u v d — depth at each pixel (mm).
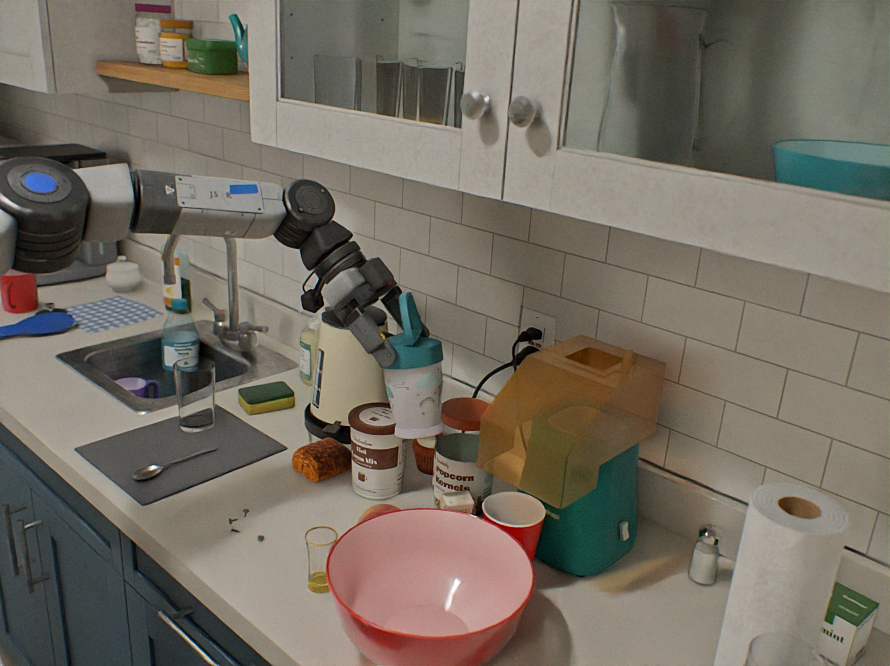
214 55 1664
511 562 1048
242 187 1043
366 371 1461
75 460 1378
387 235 1615
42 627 1783
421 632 1031
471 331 1517
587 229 1294
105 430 1480
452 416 1227
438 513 1103
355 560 1055
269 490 1326
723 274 1155
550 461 1145
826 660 1022
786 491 866
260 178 1865
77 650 1675
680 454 1269
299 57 1323
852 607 1015
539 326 1406
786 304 1103
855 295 1040
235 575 1123
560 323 1371
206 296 2101
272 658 1021
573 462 1026
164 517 1240
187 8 1913
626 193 876
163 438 1454
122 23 1871
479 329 1502
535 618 1077
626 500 1170
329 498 1315
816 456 1122
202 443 1445
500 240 1420
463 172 1026
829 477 1116
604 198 896
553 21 890
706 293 1179
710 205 814
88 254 2252
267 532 1220
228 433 1485
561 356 1137
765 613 839
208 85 1564
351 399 1467
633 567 1191
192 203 998
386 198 1594
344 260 1080
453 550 1105
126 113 2221
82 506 1468
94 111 2346
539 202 956
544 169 941
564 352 1151
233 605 1066
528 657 1009
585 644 1037
